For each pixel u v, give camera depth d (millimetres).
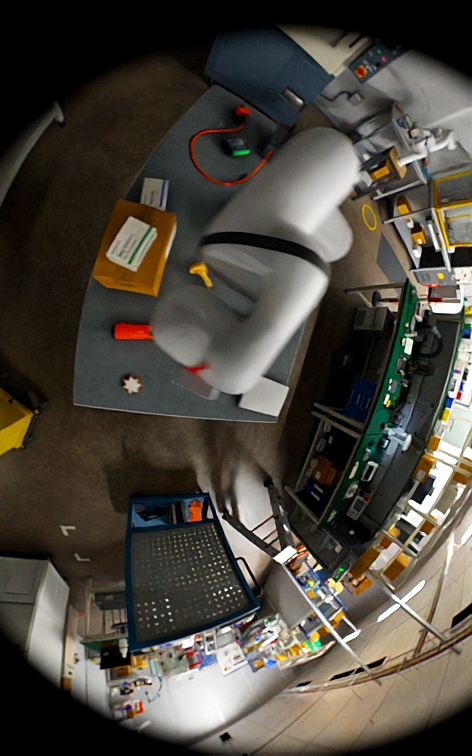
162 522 1249
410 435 1494
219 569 826
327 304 1752
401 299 1307
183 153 265
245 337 133
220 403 612
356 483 1701
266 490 2068
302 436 2128
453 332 1420
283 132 305
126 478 1106
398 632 1685
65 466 800
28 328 513
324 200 108
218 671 2226
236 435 1597
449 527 936
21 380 542
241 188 402
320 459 2128
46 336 600
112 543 1094
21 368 530
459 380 1358
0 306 356
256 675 2324
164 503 1224
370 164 984
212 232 111
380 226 1896
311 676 2078
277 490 2191
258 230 104
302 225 117
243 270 122
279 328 133
